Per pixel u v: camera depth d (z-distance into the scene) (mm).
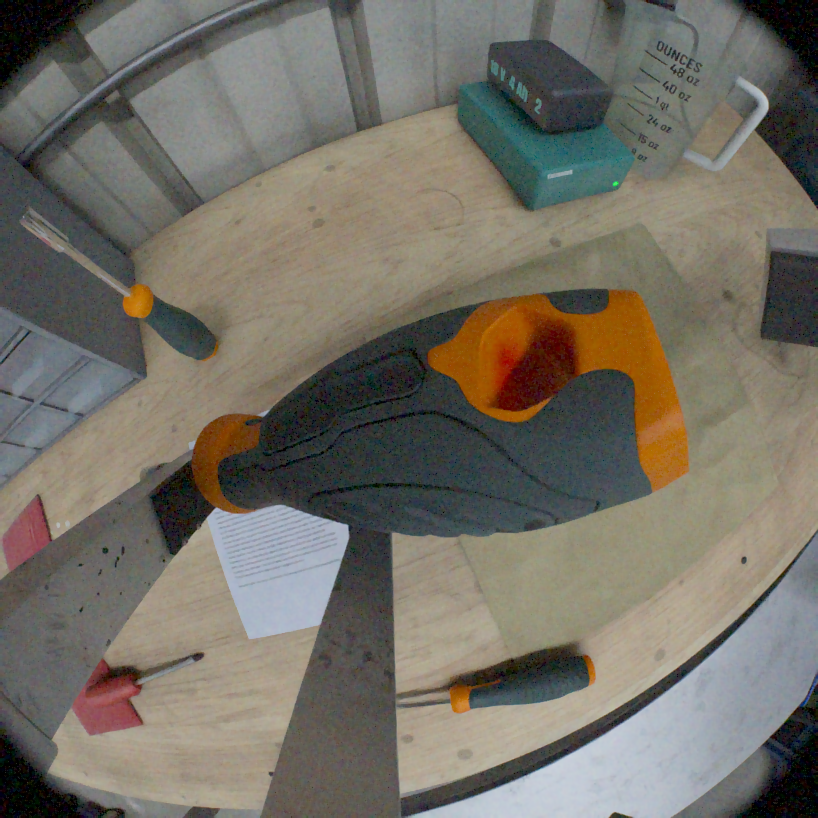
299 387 70
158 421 314
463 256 326
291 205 352
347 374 58
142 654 268
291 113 313
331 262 333
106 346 268
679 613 250
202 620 275
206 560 286
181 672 264
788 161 420
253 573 281
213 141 299
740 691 271
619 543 267
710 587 252
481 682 254
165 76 201
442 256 327
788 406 277
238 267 340
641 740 277
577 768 277
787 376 283
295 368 314
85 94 159
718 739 256
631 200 332
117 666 265
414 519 50
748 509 260
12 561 285
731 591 248
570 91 225
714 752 251
